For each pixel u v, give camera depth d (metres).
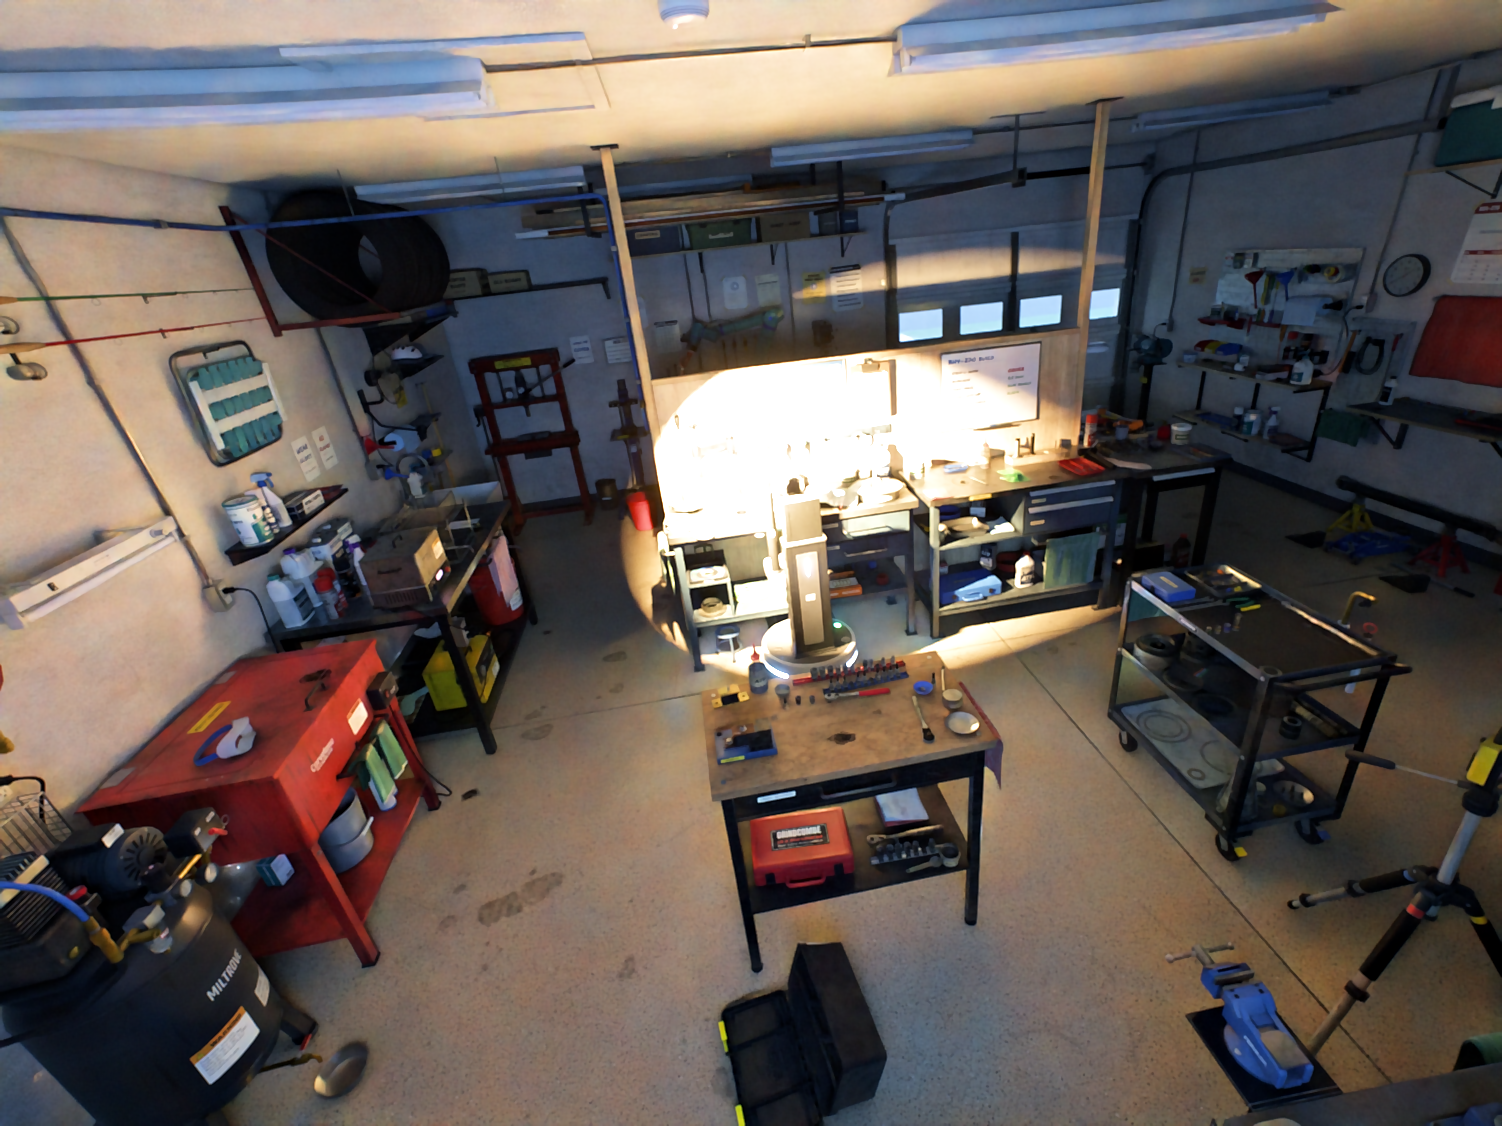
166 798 2.035
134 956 1.695
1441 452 4.310
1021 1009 2.112
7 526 2.010
